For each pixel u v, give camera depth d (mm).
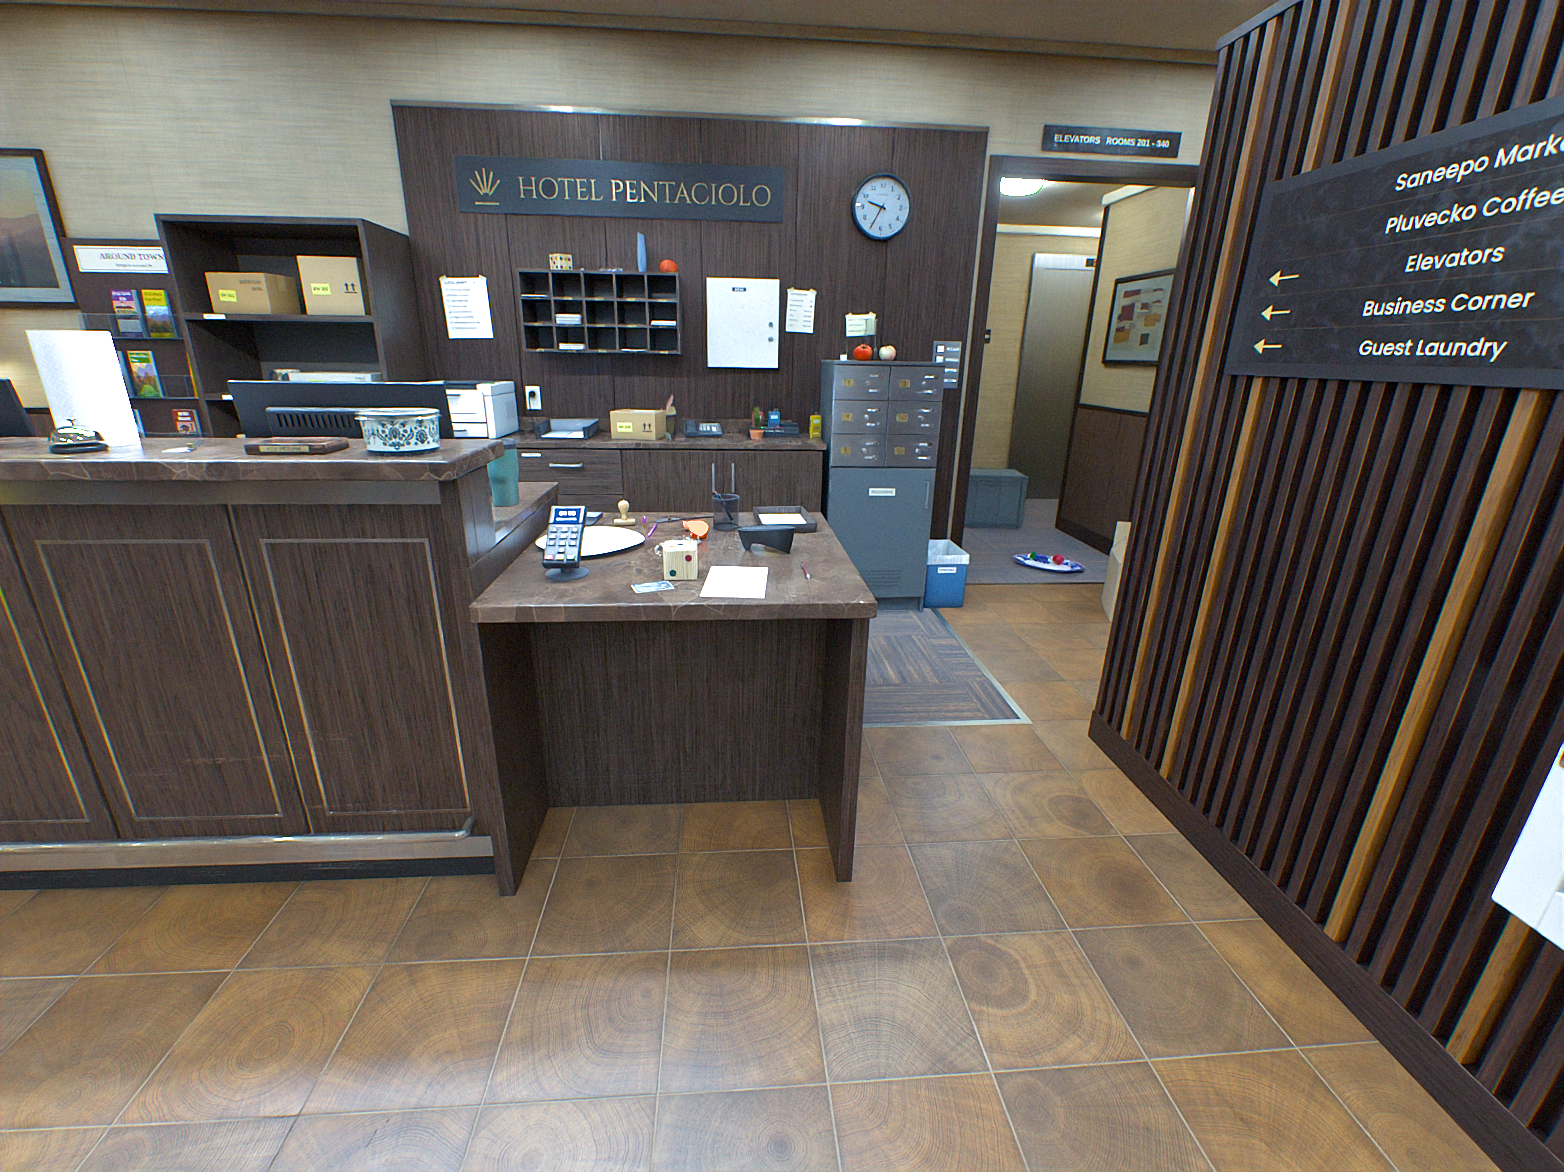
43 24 2848
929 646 3185
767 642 1887
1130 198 4428
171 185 3079
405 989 1426
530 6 2921
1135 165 3364
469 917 1613
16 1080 1223
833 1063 1295
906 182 3299
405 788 1595
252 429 1601
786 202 3288
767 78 3129
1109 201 4601
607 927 1594
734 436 3451
